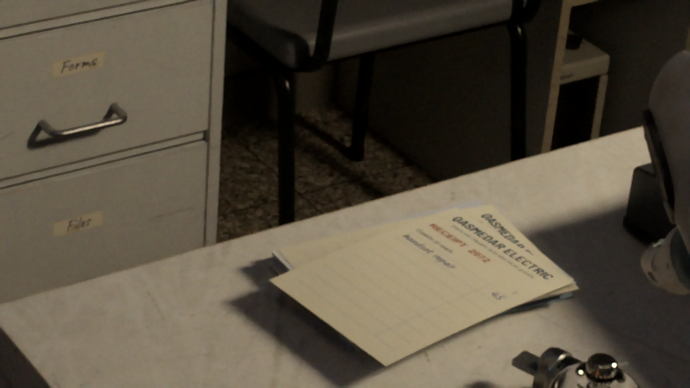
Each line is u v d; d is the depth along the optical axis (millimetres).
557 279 1095
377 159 3111
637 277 1129
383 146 3151
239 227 2898
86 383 999
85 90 2296
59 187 2342
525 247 1127
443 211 1151
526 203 1194
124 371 1011
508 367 1040
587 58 2979
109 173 2376
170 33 2327
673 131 571
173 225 2475
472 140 2953
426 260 1099
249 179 3025
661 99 579
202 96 2402
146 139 2384
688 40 2879
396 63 3084
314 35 2429
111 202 2399
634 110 3015
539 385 1001
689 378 1044
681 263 716
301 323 1062
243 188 2999
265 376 1016
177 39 2338
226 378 1012
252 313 1067
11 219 2324
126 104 2340
